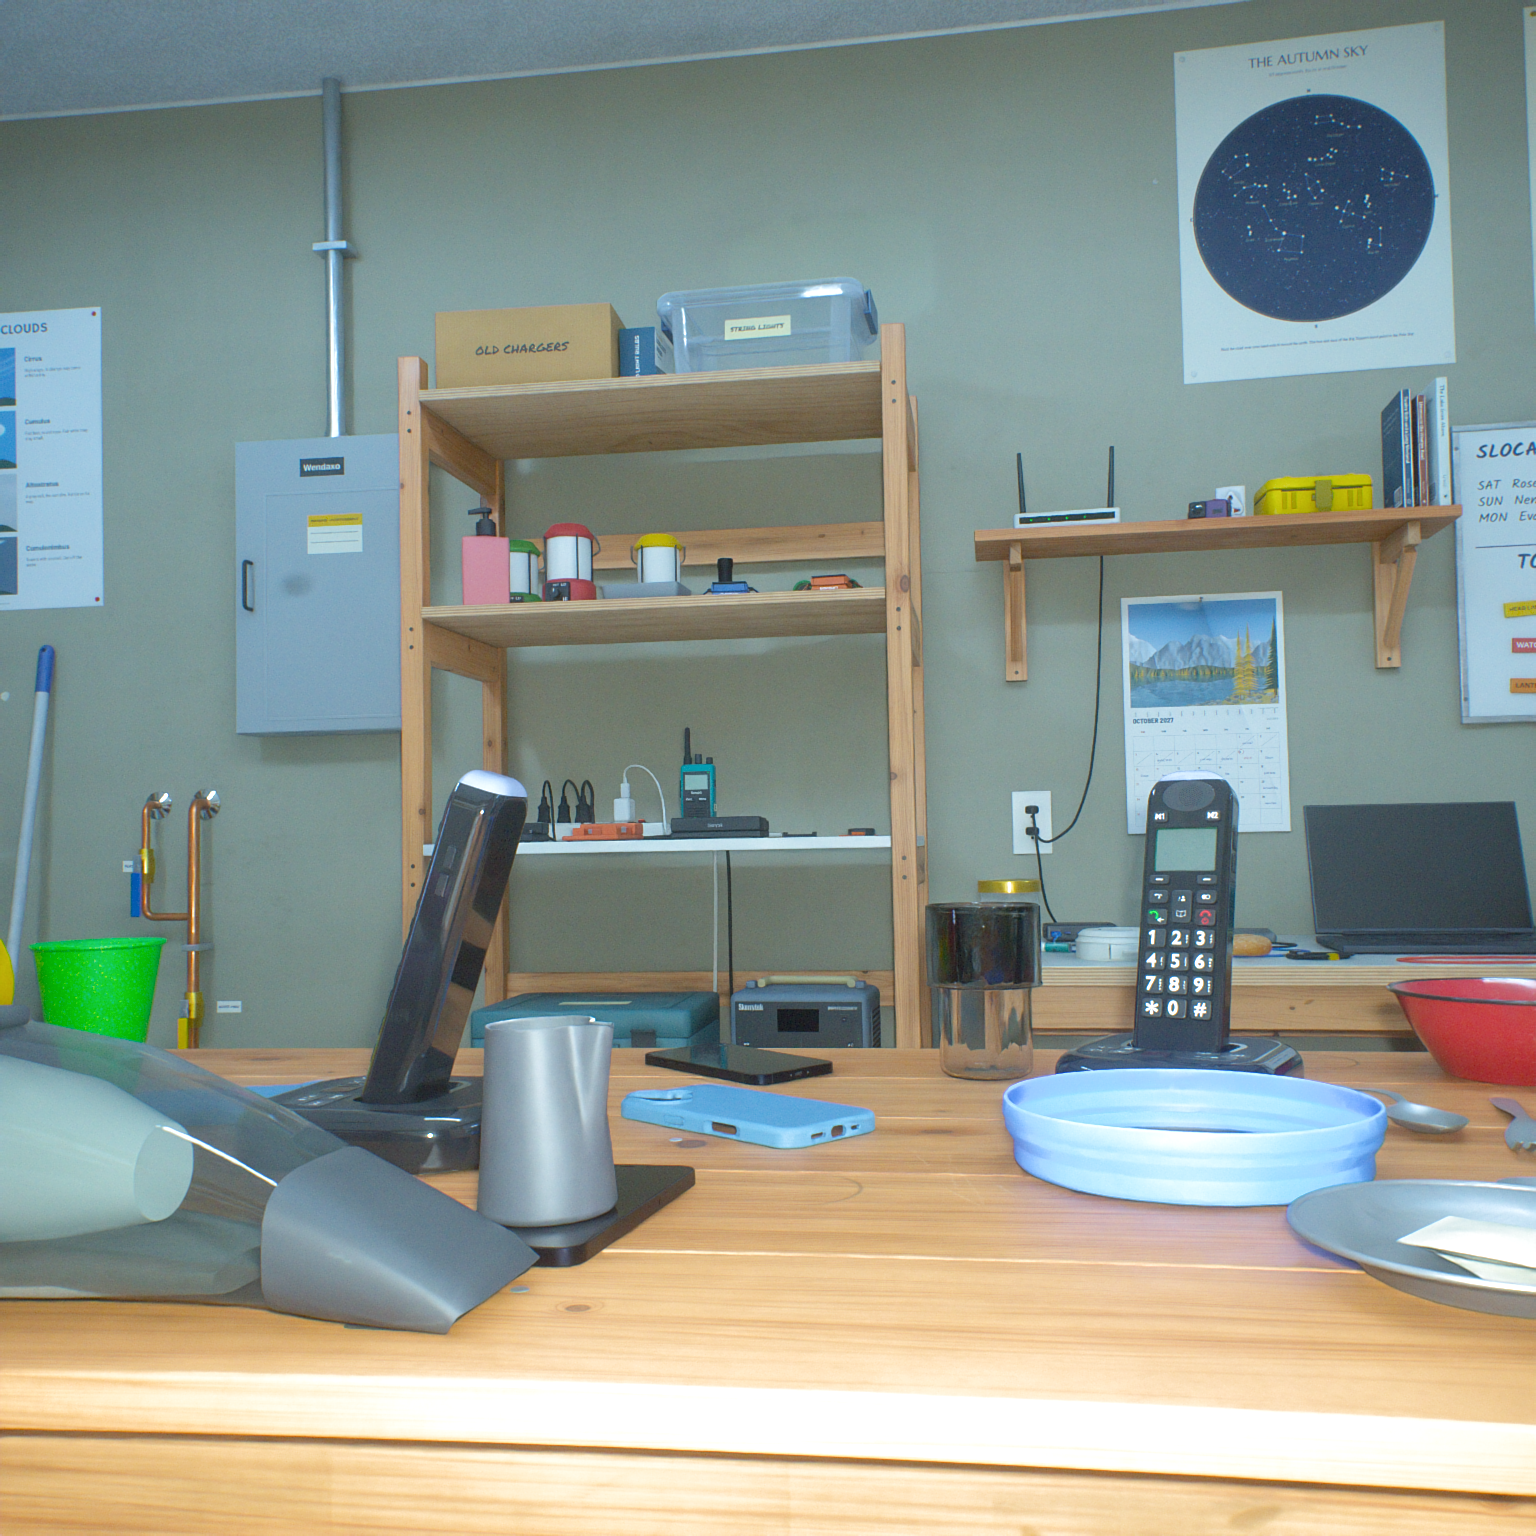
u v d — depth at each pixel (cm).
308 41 278.1
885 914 271.5
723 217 282.3
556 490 284.8
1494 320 260.5
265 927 289.5
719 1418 44.5
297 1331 50.7
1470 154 262.5
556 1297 53.7
